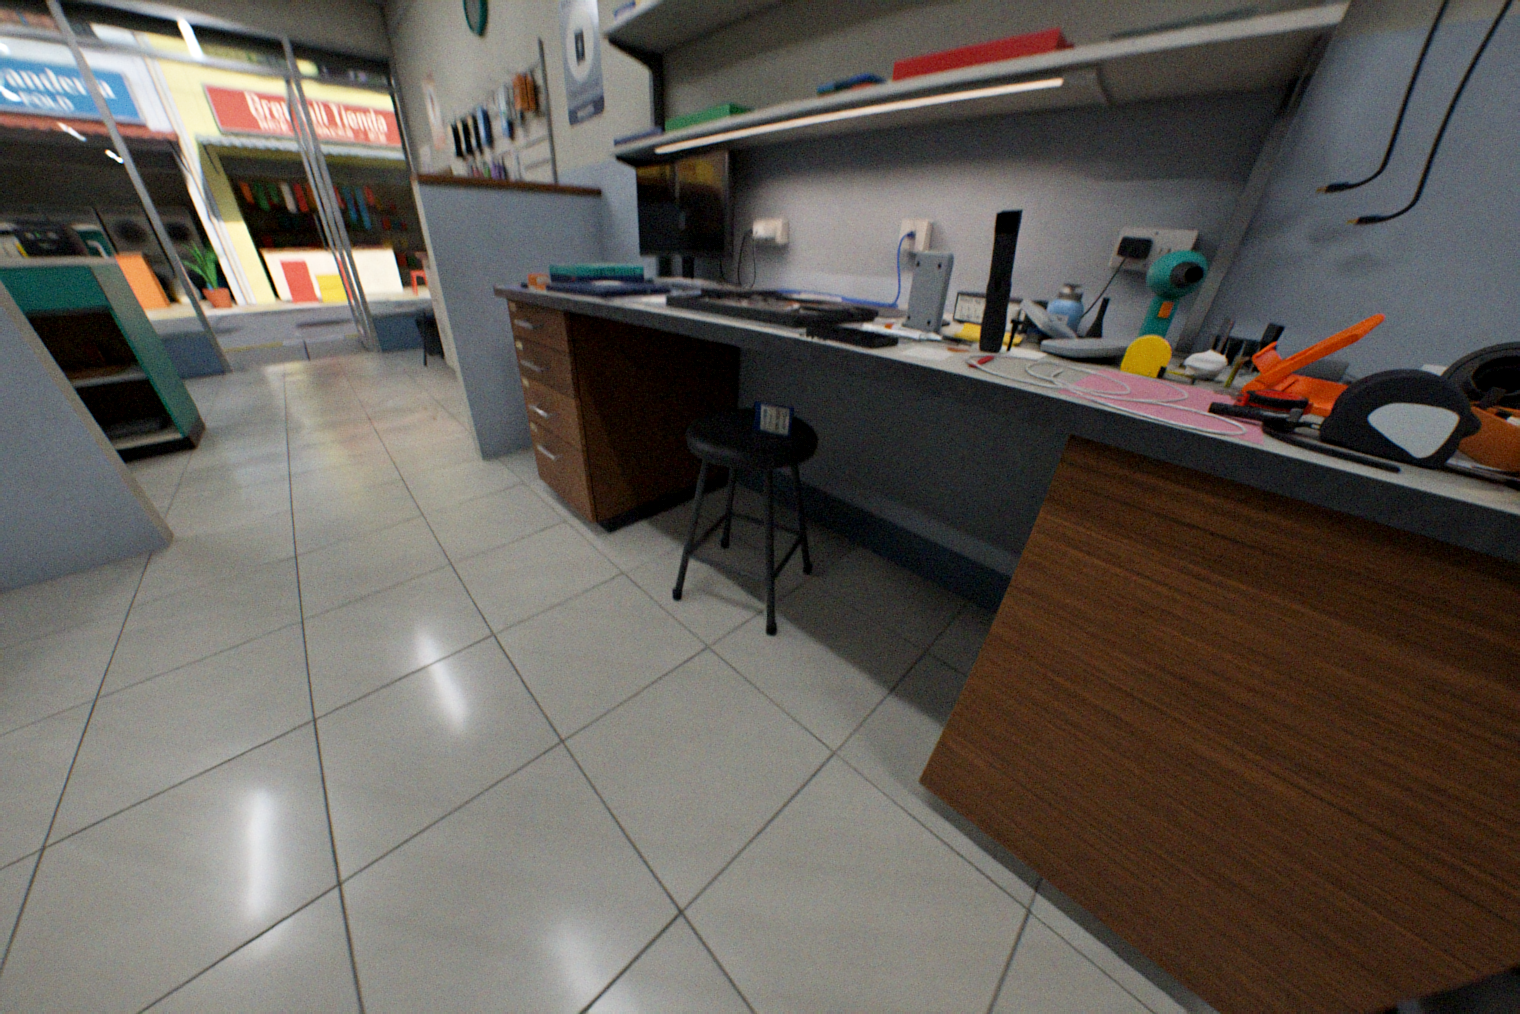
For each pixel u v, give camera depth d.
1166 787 0.482
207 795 0.751
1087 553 0.473
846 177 1.164
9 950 0.547
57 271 1.580
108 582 1.224
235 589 1.232
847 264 1.254
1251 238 0.689
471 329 1.826
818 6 1.048
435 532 1.541
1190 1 0.641
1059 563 0.498
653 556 1.479
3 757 0.771
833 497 1.593
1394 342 0.614
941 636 1.208
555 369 1.320
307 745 0.852
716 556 1.493
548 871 0.701
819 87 0.925
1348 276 0.627
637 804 0.806
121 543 1.307
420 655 1.073
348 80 3.245
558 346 1.255
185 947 0.572
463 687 1.003
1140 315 0.834
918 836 0.770
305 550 1.414
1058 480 0.472
